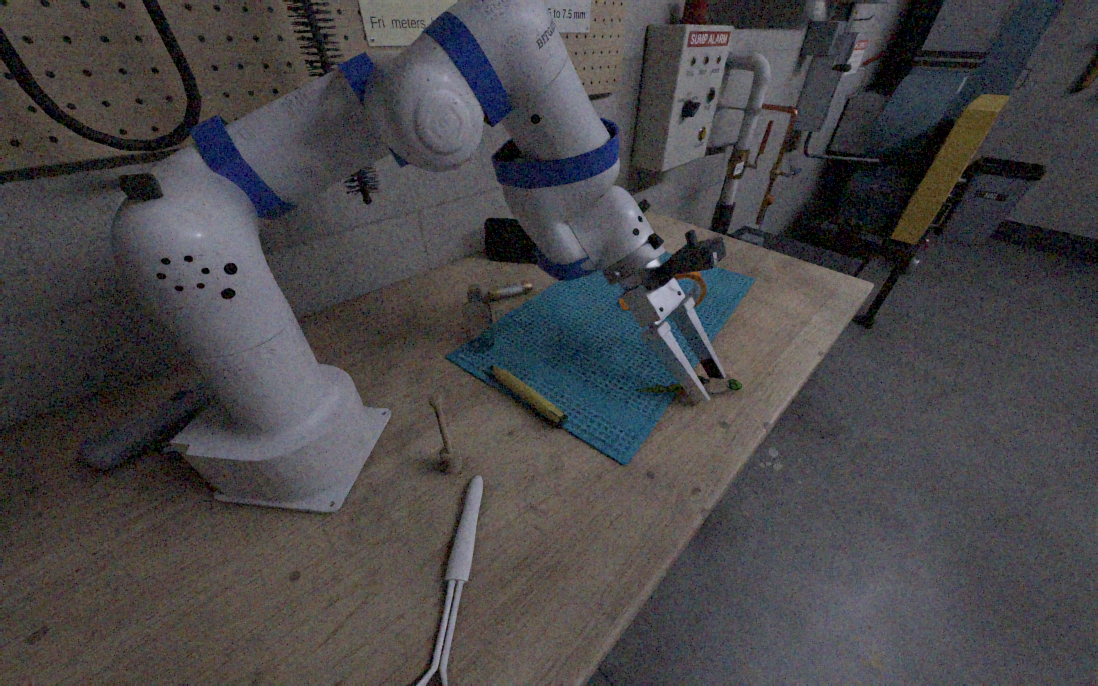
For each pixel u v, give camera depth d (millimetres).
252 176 333
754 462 1456
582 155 360
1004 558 1197
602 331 601
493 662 289
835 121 1744
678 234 897
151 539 356
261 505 379
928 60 1970
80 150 393
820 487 1379
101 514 374
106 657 290
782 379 527
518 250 773
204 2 406
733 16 1083
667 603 1096
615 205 441
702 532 1252
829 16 1514
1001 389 1765
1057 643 1032
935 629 1053
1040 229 2867
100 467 396
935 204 1757
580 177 376
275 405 335
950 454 1491
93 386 494
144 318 499
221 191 296
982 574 1161
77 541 354
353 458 401
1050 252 2875
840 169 2771
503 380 498
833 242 2980
